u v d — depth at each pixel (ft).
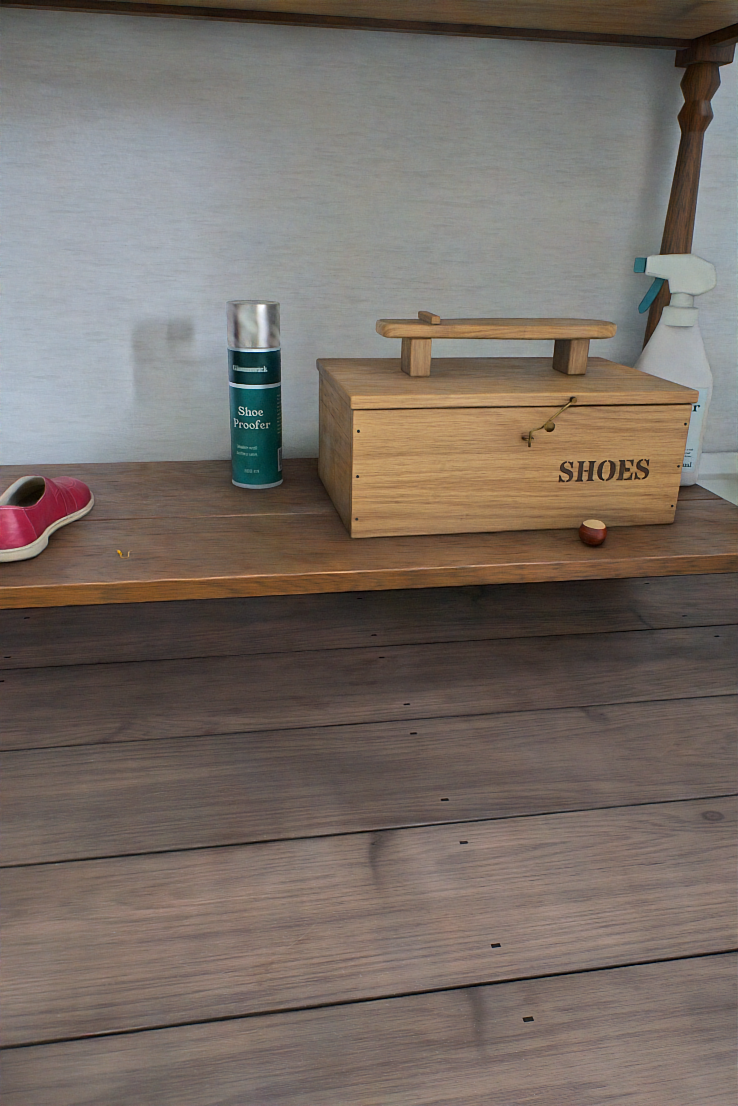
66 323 3.365
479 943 1.902
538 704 2.853
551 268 3.620
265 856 2.145
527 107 3.371
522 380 2.844
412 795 2.385
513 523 2.806
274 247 3.397
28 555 2.481
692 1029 1.712
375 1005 1.747
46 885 2.035
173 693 2.865
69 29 3.014
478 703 2.850
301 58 3.172
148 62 3.092
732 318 3.844
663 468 2.838
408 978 1.810
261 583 2.434
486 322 2.880
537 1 2.701
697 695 2.933
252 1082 1.585
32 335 3.360
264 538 2.703
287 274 3.443
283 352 3.553
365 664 3.082
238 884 2.053
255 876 2.079
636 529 2.866
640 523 2.899
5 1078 1.581
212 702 2.817
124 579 2.374
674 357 3.205
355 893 2.034
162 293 3.387
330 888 2.048
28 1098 1.547
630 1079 1.608
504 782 2.451
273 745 2.596
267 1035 1.677
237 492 3.146
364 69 3.222
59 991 1.759
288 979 1.800
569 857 2.167
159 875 2.075
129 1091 1.563
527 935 1.927
